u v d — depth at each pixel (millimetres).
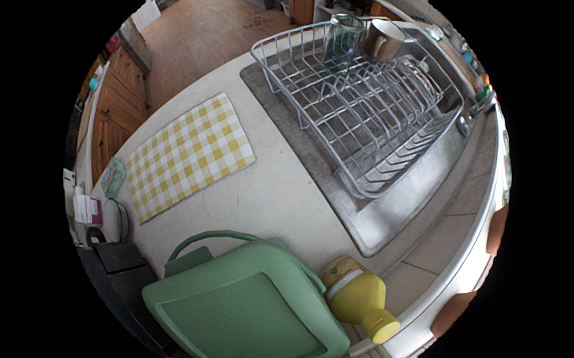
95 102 446
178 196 331
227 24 1617
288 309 138
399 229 313
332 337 121
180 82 1446
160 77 1485
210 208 331
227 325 133
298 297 131
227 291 141
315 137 357
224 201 333
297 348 126
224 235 191
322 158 342
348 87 378
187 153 343
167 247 316
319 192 334
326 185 332
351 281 200
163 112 373
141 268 260
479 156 303
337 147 352
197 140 347
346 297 176
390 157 348
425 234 309
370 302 145
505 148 172
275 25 1574
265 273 136
